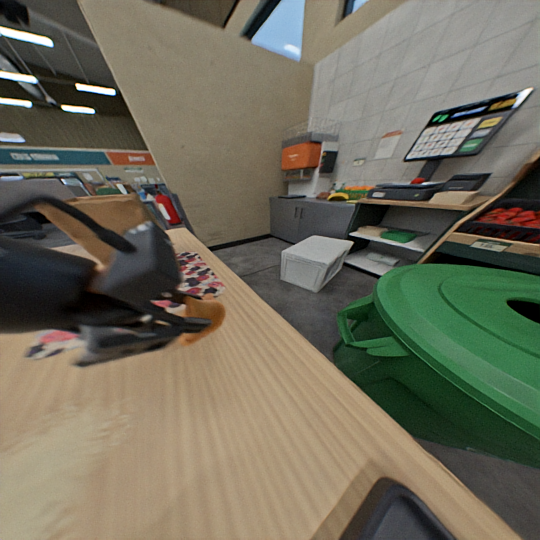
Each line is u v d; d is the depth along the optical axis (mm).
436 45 957
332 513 91
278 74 1391
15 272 81
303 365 163
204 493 98
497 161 979
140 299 84
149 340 113
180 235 593
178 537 86
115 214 236
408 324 325
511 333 266
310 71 1492
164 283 85
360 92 1318
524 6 741
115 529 89
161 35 995
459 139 906
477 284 392
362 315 499
